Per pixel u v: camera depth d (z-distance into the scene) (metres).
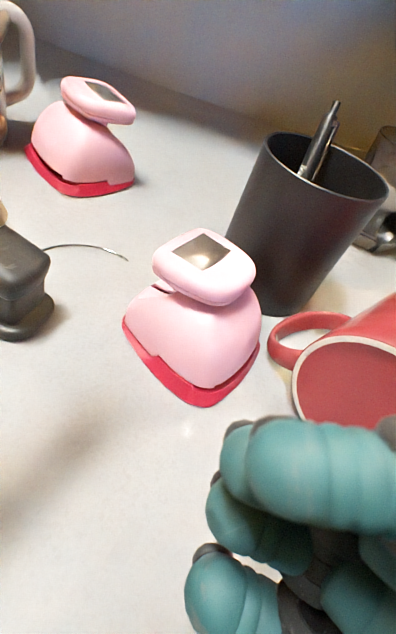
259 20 0.518
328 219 0.218
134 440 0.183
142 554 0.153
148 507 0.165
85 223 0.288
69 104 0.292
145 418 0.192
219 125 0.526
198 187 0.385
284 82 0.568
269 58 0.547
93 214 0.299
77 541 0.150
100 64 0.537
